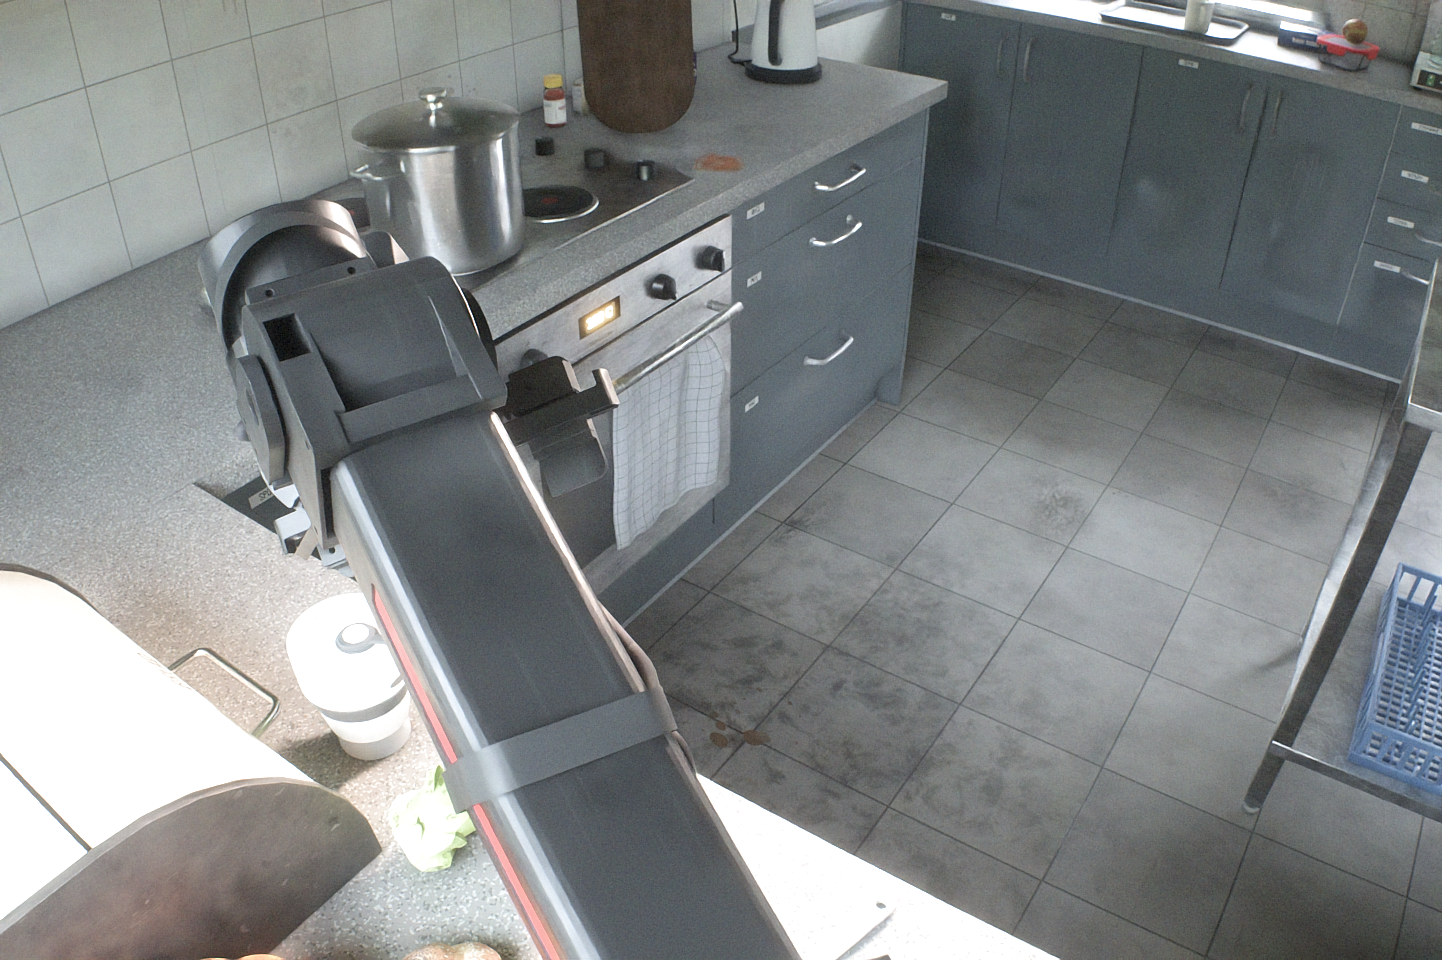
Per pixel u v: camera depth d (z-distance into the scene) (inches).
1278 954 66.19
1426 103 106.97
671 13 78.98
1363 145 114.44
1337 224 120.50
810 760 80.09
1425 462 113.24
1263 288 129.53
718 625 91.69
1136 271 140.76
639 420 74.37
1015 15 128.56
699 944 10.19
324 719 35.48
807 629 91.45
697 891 10.44
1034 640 90.57
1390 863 71.53
